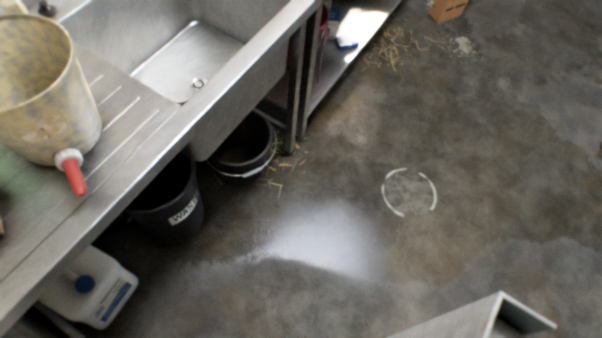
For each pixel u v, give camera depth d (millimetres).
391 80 2203
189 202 1450
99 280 1333
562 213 1873
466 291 1664
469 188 1904
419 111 2110
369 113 2081
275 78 1328
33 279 713
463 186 1907
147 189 1688
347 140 1990
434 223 1804
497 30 2460
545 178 1960
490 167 1970
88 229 765
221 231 1718
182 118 902
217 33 1454
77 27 1075
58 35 735
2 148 835
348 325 1568
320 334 1545
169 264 1636
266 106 2058
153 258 1643
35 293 724
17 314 710
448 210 1840
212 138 1152
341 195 1840
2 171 810
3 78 790
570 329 1618
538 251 1772
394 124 2058
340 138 1993
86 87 770
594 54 2415
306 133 1994
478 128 2082
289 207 1794
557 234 1819
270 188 1833
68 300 1296
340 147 1967
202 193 1799
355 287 1641
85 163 831
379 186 1876
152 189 1717
